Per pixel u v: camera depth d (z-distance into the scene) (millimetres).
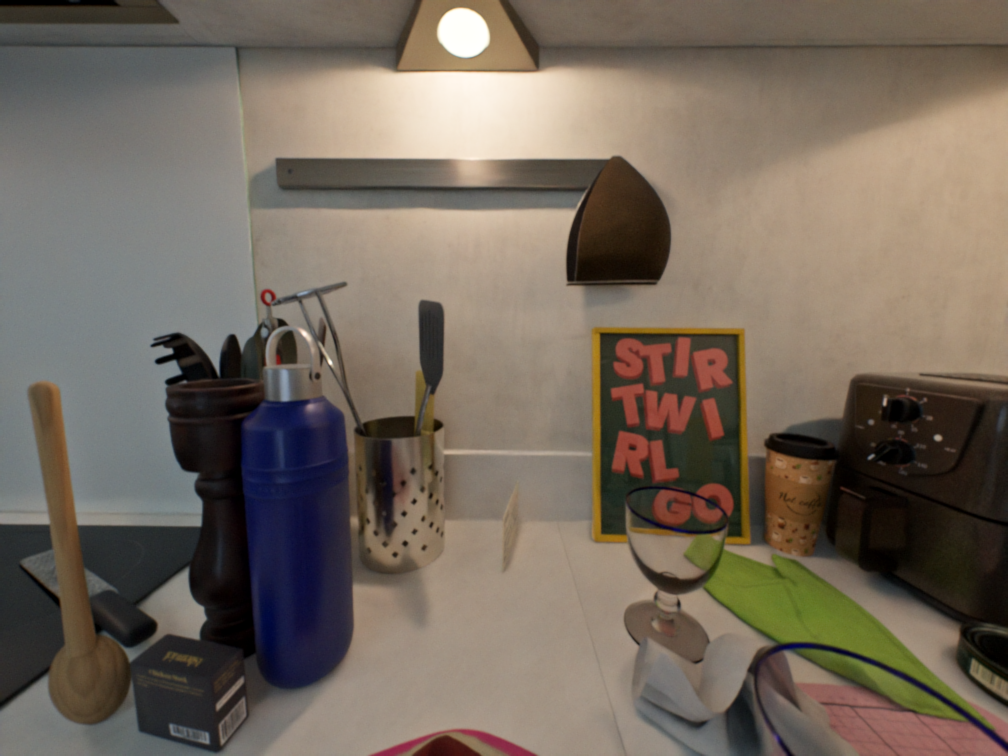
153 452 600
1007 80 517
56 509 261
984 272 551
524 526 584
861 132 529
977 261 549
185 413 302
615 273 512
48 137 539
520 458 587
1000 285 553
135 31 497
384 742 279
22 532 549
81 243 558
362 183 533
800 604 399
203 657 280
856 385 487
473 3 429
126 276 563
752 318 565
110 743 277
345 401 592
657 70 522
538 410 589
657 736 285
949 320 561
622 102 528
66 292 568
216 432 310
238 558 335
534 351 577
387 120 536
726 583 446
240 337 573
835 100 524
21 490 612
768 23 475
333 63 527
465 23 453
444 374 583
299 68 528
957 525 388
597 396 549
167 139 537
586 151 537
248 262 558
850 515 445
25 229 556
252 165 547
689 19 469
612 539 538
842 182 538
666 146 535
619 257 491
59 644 357
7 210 553
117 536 540
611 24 478
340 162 530
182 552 503
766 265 554
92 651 282
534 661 347
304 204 553
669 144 534
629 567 486
